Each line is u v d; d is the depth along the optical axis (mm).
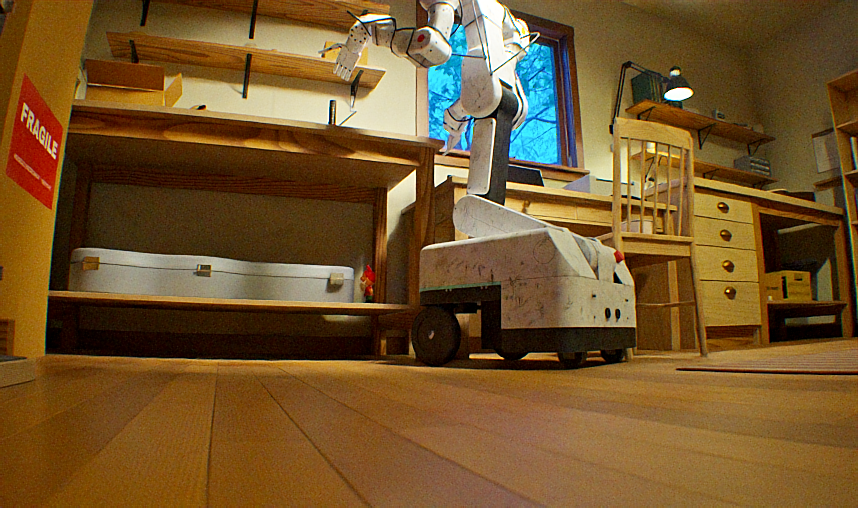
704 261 2651
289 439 440
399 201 2800
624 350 1634
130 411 542
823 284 3524
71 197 2211
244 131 1852
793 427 412
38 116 1292
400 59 2928
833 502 217
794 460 305
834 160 3457
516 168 2768
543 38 3434
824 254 3529
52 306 1790
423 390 879
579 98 3367
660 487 280
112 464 315
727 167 3591
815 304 3181
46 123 1363
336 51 2591
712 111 3738
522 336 1421
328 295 2096
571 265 1375
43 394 616
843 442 334
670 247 1945
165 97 1982
